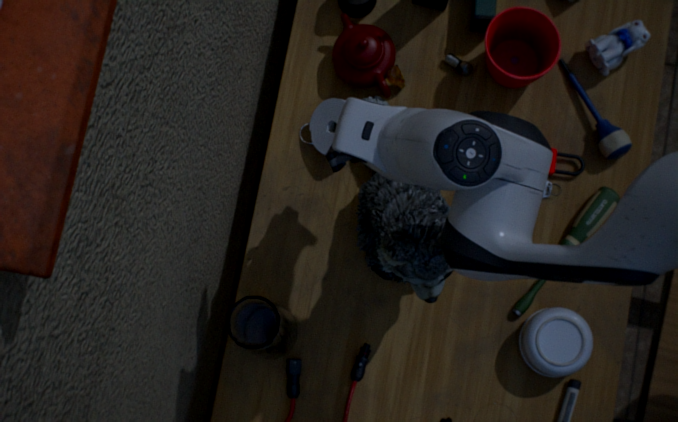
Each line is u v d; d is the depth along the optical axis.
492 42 1.473
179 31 1.030
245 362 1.445
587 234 1.430
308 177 1.488
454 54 1.510
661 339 1.500
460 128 1.023
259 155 1.702
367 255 1.439
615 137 1.433
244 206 1.642
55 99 0.667
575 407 1.415
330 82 1.511
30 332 0.757
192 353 1.423
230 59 1.314
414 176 1.078
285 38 1.753
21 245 0.651
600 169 1.471
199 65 1.146
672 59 2.265
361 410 1.427
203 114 1.213
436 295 1.314
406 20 1.522
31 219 0.654
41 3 0.679
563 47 1.505
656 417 1.481
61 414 0.870
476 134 1.025
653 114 1.482
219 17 1.204
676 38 2.273
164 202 1.099
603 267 0.982
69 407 0.889
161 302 1.172
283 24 1.703
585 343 1.368
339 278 1.460
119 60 0.851
